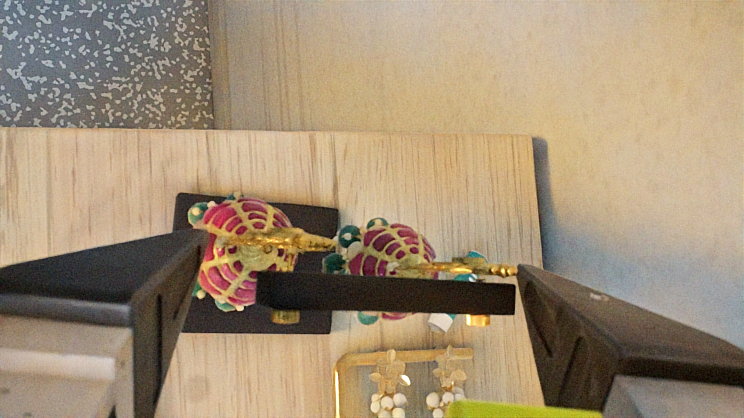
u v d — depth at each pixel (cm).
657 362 10.5
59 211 23.8
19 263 11.0
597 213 32.6
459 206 31.5
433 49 46.8
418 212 30.4
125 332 9.8
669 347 10.8
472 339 31.1
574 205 34.1
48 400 8.8
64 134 24.1
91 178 24.4
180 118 114.2
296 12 75.1
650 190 29.5
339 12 63.0
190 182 25.9
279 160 27.7
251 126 96.4
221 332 25.2
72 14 108.0
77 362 9.2
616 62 31.1
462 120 43.6
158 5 114.3
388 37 53.4
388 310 13.8
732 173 25.8
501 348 31.8
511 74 38.6
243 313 25.6
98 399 9.0
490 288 15.0
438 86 46.4
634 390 10.2
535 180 36.9
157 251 13.0
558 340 13.1
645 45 29.4
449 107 45.1
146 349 10.9
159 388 12.3
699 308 27.4
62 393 9.0
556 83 35.0
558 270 35.4
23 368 9.2
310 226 27.1
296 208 26.9
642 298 30.1
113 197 24.6
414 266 16.6
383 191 29.7
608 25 31.4
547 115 35.7
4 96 102.5
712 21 26.3
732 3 25.5
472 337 31.1
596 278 32.8
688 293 27.8
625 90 30.6
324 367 27.7
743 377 10.6
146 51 112.7
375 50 55.8
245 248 16.4
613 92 31.3
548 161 35.8
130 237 24.8
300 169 28.0
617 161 31.2
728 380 10.7
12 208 23.1
